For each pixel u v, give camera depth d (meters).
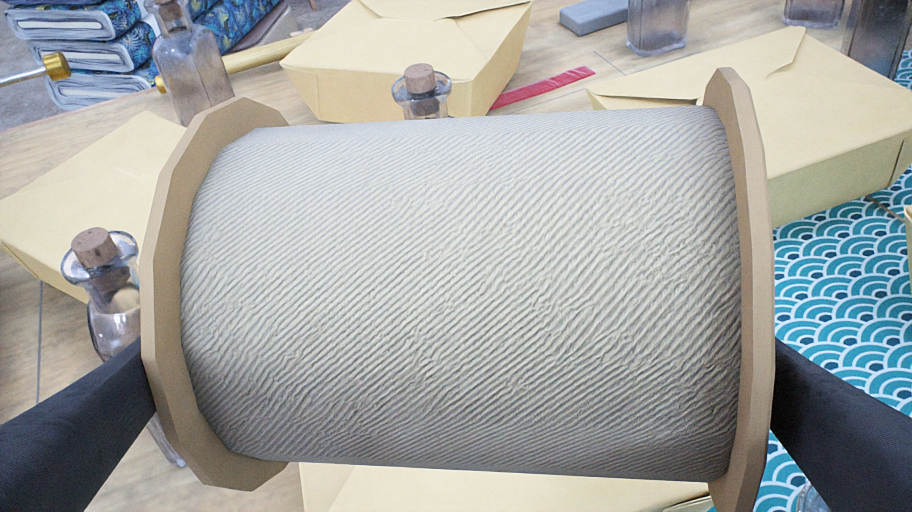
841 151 0.443
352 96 0.620
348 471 0.325
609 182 0.120
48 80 1.440
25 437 0.098
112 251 0.335
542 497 0.301
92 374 0.118
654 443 0.123
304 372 0.128
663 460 0.126
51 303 0.525
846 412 0.103
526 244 0.119
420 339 0.122
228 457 0.148
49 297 0.530
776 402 0.122
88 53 1.359
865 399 0.106
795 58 0.524
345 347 0.125
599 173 0.122
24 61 2.848
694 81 0.517
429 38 0.614
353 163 0.134
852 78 0.500
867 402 0.105
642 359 0.115
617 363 0.116
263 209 0.132
